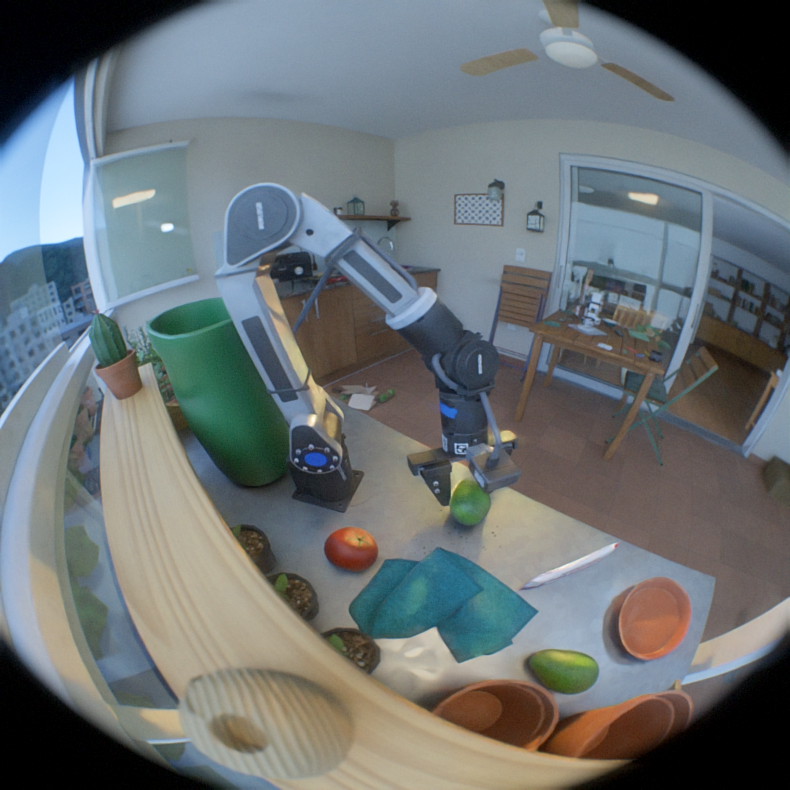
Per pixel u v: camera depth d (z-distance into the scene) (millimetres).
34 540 75
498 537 345
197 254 1567
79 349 489
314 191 1945
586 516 1158
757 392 2043
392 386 2347
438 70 747
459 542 344
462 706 136
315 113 1335
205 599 122
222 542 165
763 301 2168
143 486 201
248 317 244
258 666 88
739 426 1516
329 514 391
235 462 379
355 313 2200
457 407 318
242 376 333
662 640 129
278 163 1587
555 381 2378
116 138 583
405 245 2815
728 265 2700
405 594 263
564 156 1361
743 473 1047
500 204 1936
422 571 293
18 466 123
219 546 162
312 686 67
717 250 2549
